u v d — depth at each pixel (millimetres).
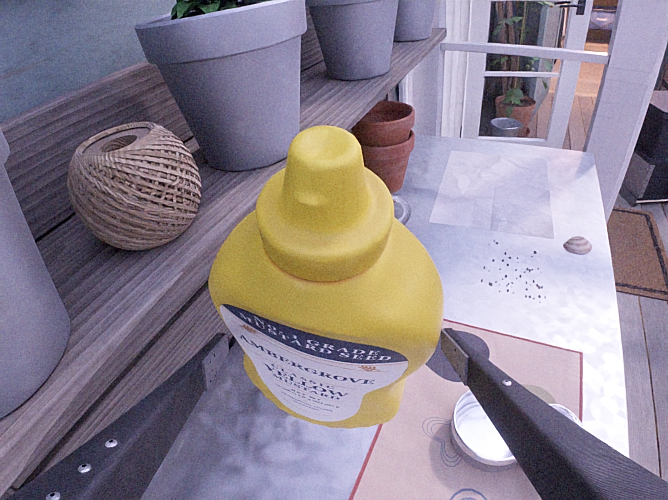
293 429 404
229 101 276
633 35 748
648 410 1136
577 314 477
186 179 240
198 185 256
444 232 644
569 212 648
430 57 1060
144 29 244
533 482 80
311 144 94
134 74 324
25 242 160
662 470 983
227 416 424
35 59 272
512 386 101
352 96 456
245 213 279
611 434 352
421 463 360
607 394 386
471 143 900
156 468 87
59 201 286
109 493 67
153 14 361
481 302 515
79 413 313
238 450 391
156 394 100
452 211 689
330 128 97
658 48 732
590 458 67
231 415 424
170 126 374
